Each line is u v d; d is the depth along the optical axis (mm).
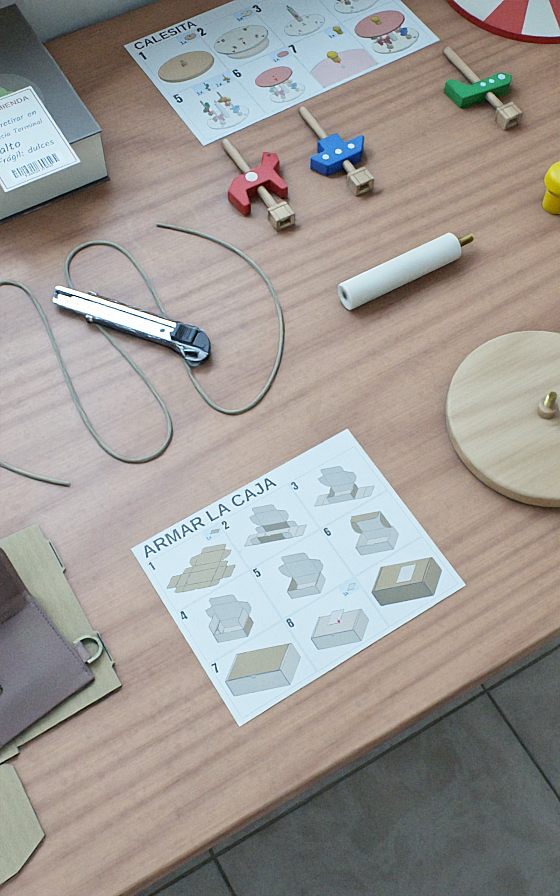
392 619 796
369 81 1067
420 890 1426
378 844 1453
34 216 976
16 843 713
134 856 713
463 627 794
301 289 942
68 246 960
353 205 989
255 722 758
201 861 1439
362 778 1495
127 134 1027
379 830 1462
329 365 904
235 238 968
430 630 793
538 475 839
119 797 731
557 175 952
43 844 716
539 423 862
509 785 1494
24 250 957
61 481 843
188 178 1001
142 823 723
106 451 860
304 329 921
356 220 981
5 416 874
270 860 1440
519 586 811
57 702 755
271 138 1028
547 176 961
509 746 1520
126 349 908
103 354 905
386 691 770
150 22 1103
